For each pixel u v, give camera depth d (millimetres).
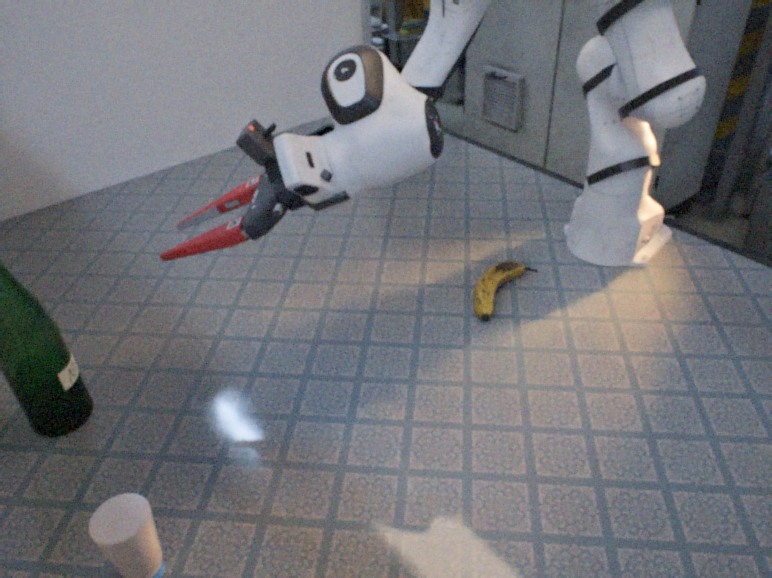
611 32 949
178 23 1456
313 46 1712
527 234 1283
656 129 2581
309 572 711
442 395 928
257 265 1222
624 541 729
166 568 720
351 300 1122
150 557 671
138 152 1531
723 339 1007
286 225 1343
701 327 1032
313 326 1066
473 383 945
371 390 940
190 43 1495
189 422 900
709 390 918
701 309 1070
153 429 891
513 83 3042
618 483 794
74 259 1261
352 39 1783
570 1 2667
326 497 791
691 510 759
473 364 979
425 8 3437
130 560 652
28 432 893
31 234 1348
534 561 713
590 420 880
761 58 2580
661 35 929
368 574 707
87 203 1455
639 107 977
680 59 934
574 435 859
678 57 935
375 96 726
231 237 767
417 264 1208
